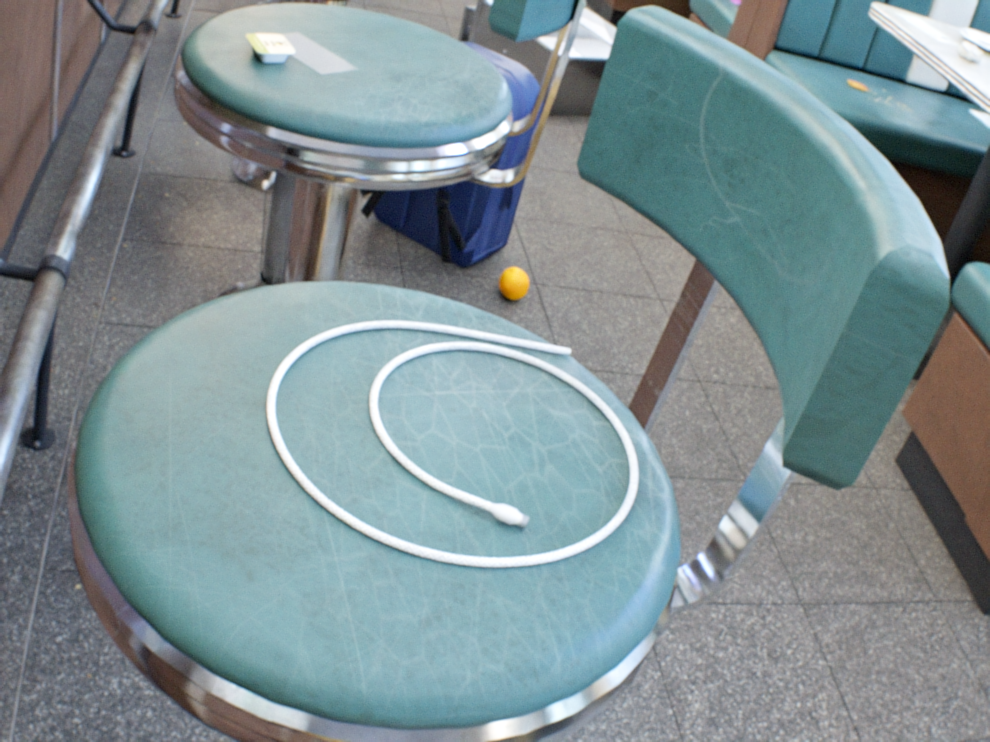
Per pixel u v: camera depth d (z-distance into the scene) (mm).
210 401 593
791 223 547
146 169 2376
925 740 1499
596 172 685
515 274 2222
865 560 1825
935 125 2592
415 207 2328
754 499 621
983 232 2784
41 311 1324
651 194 658
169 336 637
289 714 472
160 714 1268
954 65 1958
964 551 1845
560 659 505
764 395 2189
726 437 2037
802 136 539
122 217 2186
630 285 2434
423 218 2327
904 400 2311
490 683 485
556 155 2944
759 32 2776
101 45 2846
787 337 537
